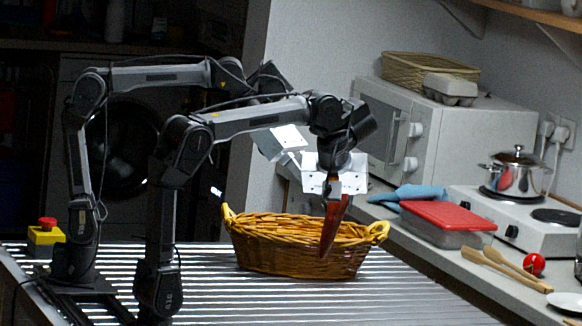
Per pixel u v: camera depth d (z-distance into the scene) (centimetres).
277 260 345.3
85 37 649.5
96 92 301.7
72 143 305.5
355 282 350.2
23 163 657.0
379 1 457.9
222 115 269.7
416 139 425.2
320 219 361.8
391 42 463.1
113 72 303.1
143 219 669.7
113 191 655.9
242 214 356.0
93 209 306.3
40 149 656.7
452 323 328.7
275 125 274.5
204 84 304.5
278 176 457.4
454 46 473.1
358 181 290.3
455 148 423.7
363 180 289.9
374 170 445.8
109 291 310.8
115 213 663.2
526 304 340.2
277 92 304.7
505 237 389.8
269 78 304.5
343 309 328.7
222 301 323.2
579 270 359.2
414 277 361.1
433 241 383.9
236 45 561.3
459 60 475.1
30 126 670.8
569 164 428.9
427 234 390.2
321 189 293.2
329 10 451.4
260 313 318.5
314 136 459.4
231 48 565.2
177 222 683.8
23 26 627.6
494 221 395.1
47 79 650.2
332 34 453.7
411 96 432.2
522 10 409.3
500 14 461.4
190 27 675.7
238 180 459.9
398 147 433.8
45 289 314.9
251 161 452.3
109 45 638.5
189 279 336.6
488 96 448.8
